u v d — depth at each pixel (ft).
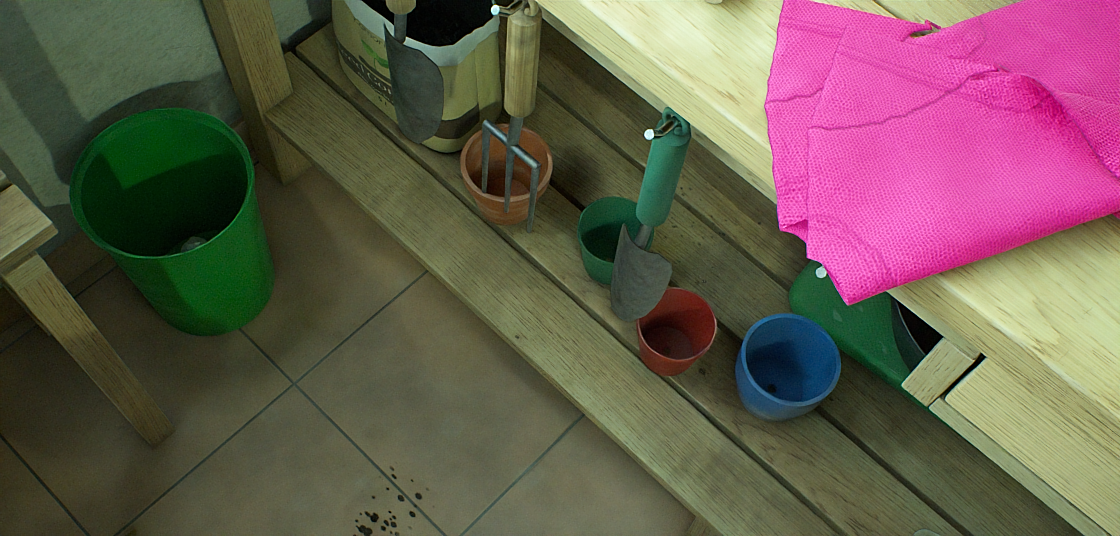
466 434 4.660
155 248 4.842
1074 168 1.964
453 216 4.470
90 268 4.900
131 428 4.586
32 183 4.315
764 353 4.214
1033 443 2.256
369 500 4.510
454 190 4.551
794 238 4.520
